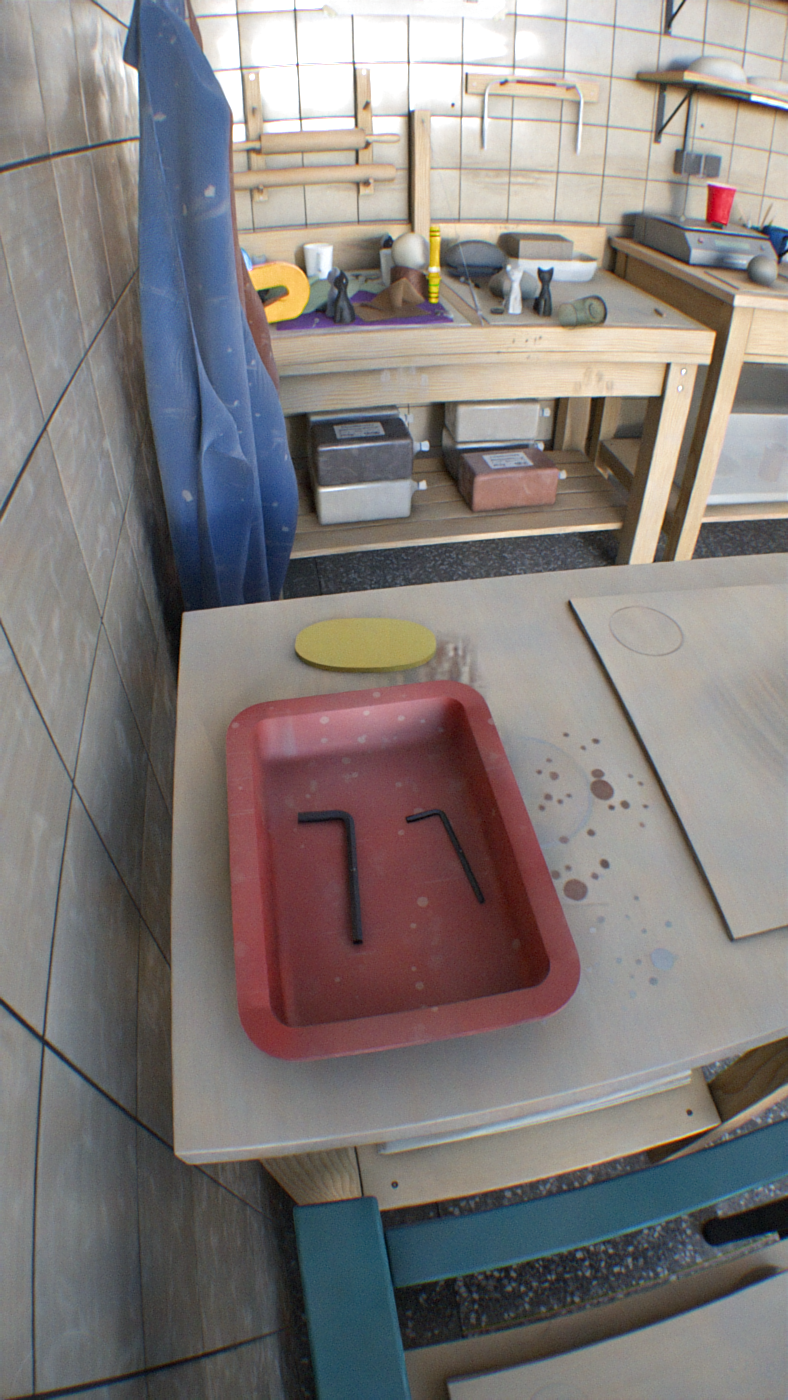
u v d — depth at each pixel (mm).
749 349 1553
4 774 296
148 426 772
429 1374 581
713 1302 575
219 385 678
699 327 1535
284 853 399
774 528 2301
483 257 1759
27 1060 261
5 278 330
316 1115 296
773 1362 511
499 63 1575
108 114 591
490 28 1505
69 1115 289
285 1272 843
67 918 346
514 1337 606
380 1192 717
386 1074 310
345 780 437
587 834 405
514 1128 766
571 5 1465
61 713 387
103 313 568
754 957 339
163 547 812
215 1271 476
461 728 442
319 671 514
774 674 491
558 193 1850
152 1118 419
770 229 1752
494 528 1974
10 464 337
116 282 628
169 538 871
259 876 354
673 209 1901
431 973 343
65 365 446
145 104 485
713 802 411
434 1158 745
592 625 537
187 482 685
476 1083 304
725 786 419
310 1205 281
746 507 2014
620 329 1490
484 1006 299
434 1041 321
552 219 1905
